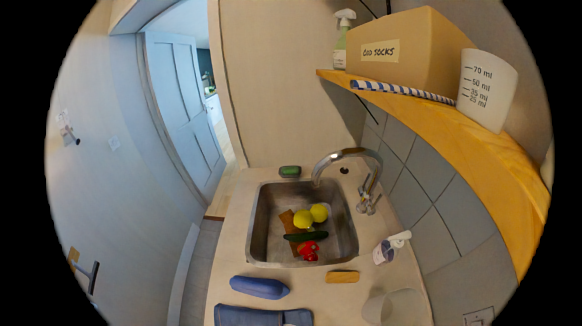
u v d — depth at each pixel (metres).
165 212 0.830
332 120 0.603
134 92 0.507
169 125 0.935
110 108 0.318
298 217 0.548
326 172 0.673
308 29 0.380
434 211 0.221
